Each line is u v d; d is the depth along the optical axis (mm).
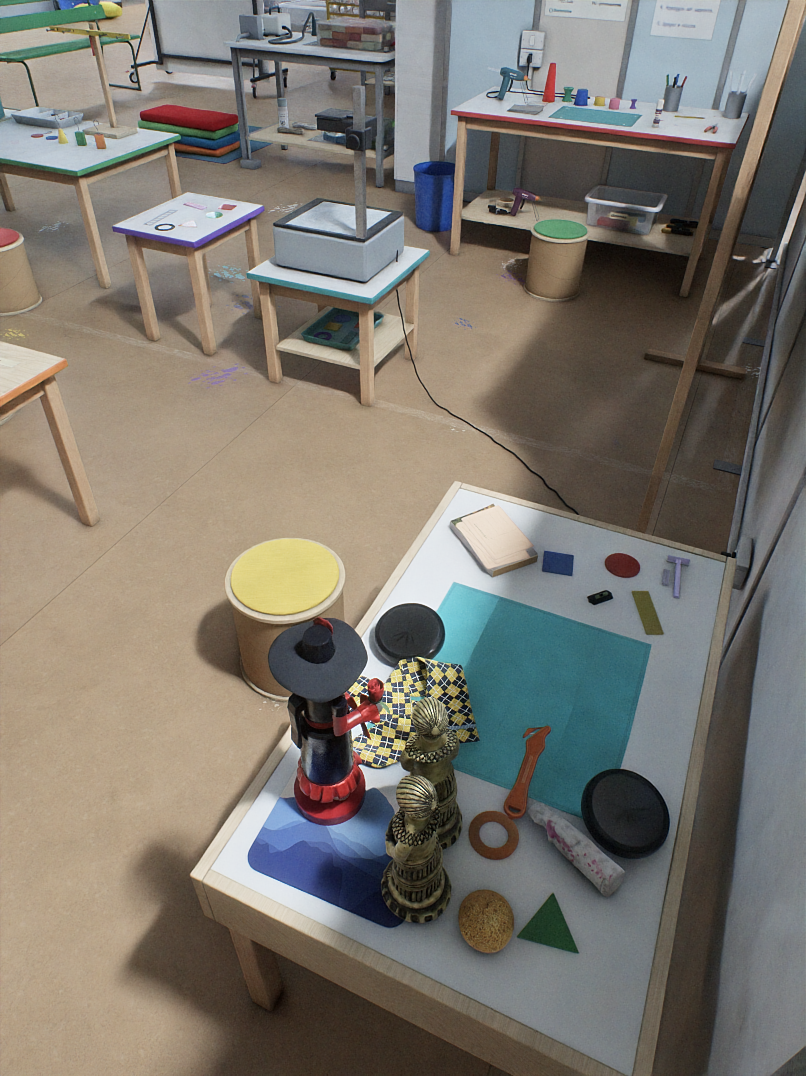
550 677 1297
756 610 1539
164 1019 1348
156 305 3617
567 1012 911
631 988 932
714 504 2515
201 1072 1289
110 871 1548
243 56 4947
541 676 1299
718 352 3350
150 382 3060
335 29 4745
